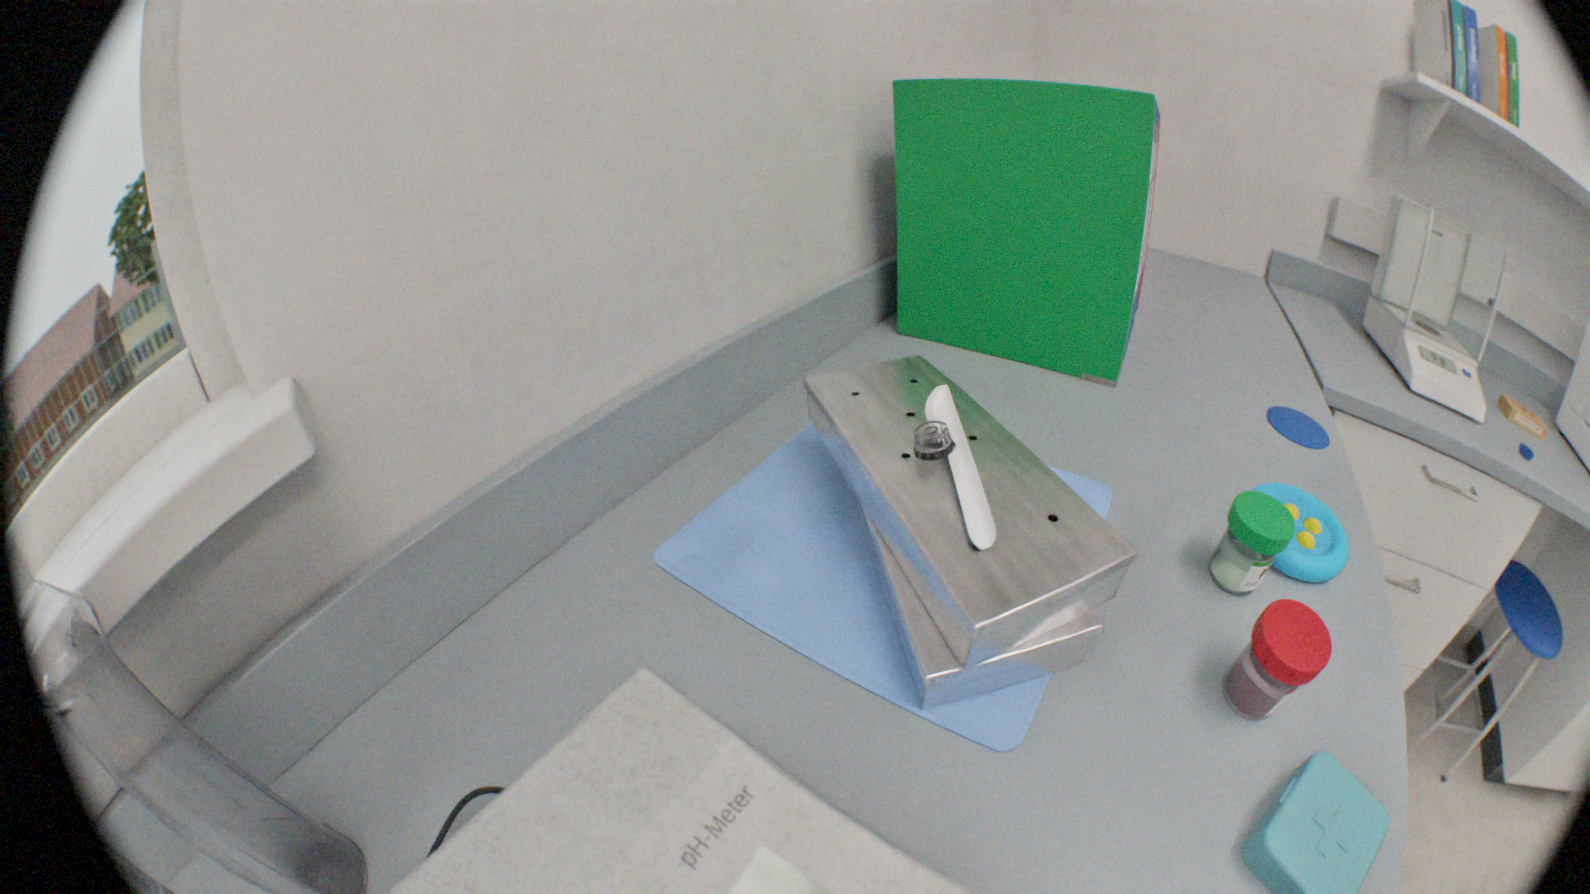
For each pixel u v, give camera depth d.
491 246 0.283
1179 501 0.377
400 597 0.263
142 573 0.080
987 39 0.797
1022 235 0.514
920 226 0.577
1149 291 0.823
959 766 0.230
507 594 0.335
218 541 0.155
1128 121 0.387
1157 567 0.324
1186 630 0.276
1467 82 0.278
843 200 0.591
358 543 0.246
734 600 0.329
